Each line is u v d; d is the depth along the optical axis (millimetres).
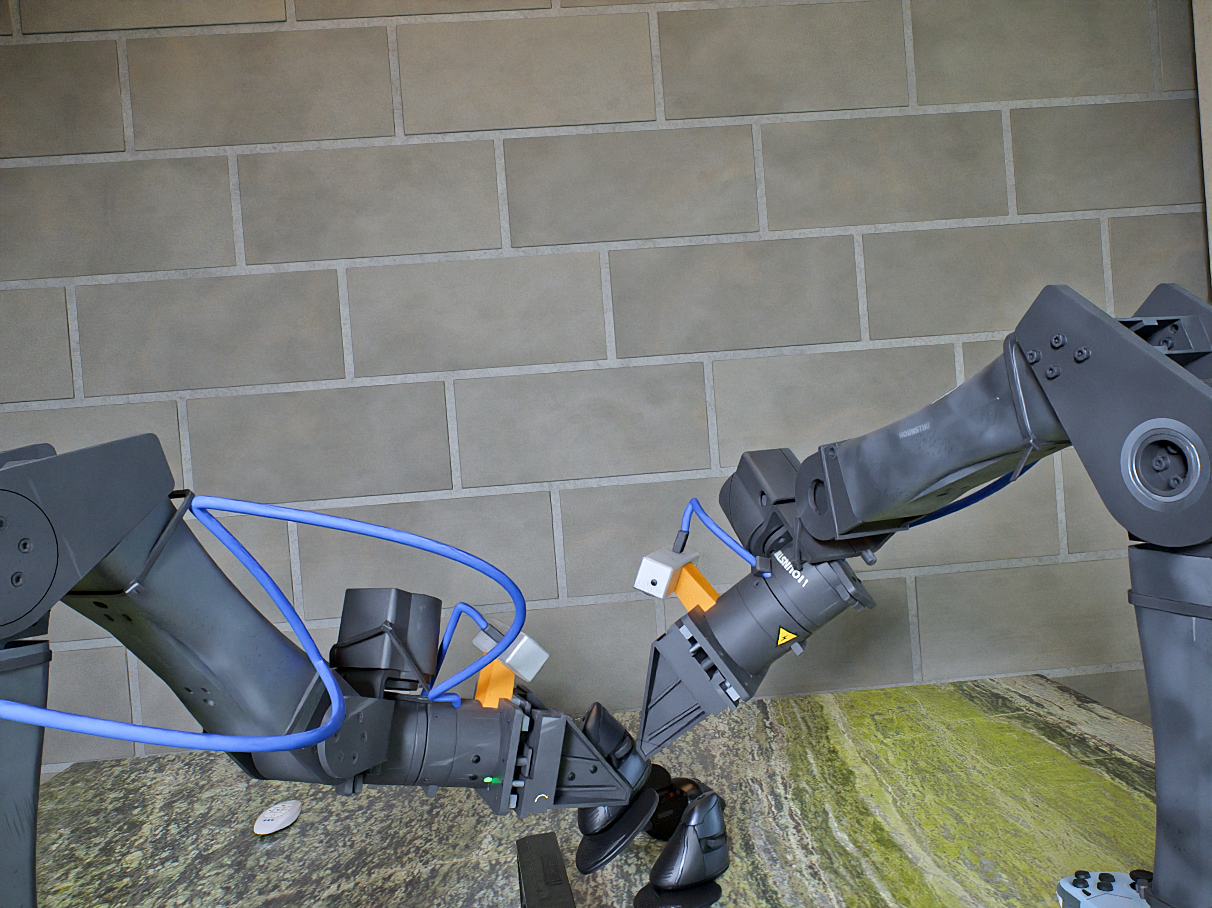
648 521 1446
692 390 1446
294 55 1408
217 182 1403
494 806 622
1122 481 364
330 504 1419
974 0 1469
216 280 1404
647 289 1441
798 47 1452
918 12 1464
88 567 383
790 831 910
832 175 1459
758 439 1455
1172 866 369
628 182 1438
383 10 1414
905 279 1466
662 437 1444
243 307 1406
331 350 1415
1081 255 1482
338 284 1416
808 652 1461
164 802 1124
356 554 1418
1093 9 1481
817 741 1160
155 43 1395
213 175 1403
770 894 791
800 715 1268
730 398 1451
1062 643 1486
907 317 1467
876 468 525
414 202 1420
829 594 620
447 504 1425
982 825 890
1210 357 398
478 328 1428
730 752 1145
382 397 1418
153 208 1398
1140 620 375
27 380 1387
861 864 831
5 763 349
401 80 1415
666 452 1445
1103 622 1489
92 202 1392
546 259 1433
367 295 1418
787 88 1451
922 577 1471
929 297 1468
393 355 1421
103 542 390
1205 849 355
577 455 1437
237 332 1406
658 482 1447
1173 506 345
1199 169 1492
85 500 383
